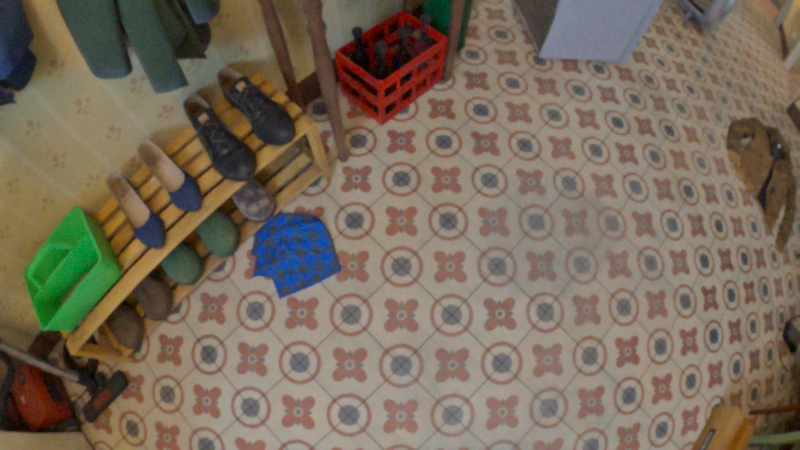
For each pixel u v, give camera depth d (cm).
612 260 112.0
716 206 118.5
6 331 75.7
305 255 112.8
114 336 93.8
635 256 112.3
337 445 95.2
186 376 101.0
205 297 109.3
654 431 92.4
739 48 158.2
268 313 107.8
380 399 99.7
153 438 93.7
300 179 114.3
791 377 90.5
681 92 138.1
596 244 113.9
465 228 116.1
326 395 100.0
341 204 119.0
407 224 116.6
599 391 98.4
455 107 131.3
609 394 97.8
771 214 114.2
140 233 81.2
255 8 85.0
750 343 99.1
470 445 94.8
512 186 120.8
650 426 93.2
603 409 96.4
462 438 95.6
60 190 73.4
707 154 126.8
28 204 66.0
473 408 98.4
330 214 118.0
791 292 104.2
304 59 113.7
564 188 120.6
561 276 110.6
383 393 100.2
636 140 127.8
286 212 118.3
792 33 138.5
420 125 128.7
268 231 116.0
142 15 49.6
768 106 141.5
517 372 101.4
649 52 146.1
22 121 52.6
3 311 71.8
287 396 99.8
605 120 130.5
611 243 113.9
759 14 188.7
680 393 95.9
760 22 181.9
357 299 109.2
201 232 100.9
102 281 75.1
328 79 85.7
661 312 105.6
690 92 138.6
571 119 130.2
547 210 117.9
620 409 96.0
